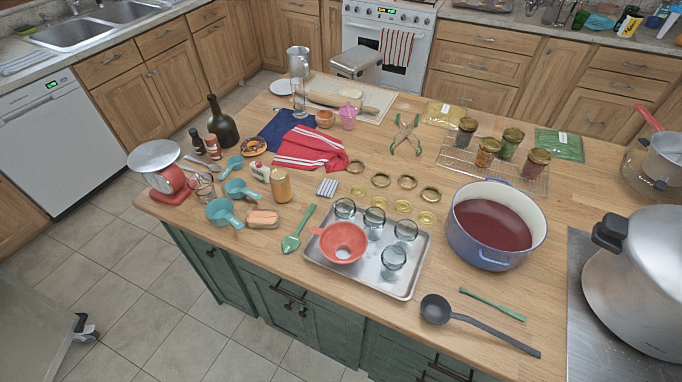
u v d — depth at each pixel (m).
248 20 3.104
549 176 1.197
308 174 1.200
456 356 0.797
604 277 0.796
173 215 1.069
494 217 1.009
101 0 2.351
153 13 2.281
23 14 2.052
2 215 1.818
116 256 2.000
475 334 0.816
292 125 1.403
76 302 1.802
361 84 1.635
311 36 2.974
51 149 1.912
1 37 1.995
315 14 2.807
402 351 1.027
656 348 0.733
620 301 0.754
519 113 2.620
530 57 2.314
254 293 1.322
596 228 0.794
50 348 1.403
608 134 2.437
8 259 1.983
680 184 1.036
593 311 0.852
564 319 0.842
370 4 2.498
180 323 1.726
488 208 1.033
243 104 3.140
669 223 0.731
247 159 1.255
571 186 1.163
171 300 1.811
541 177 1.169
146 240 2.080
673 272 0.657
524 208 0.986
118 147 2.284
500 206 1.039
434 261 0.956
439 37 2.491
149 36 2.249
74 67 1.901
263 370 1.575
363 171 1.212
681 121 2.183
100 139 2.153
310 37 2.983
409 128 1.392
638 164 1.243
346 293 0.888
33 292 1.330
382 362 1.200
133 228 2.143
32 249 2.032
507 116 2.701
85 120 2.030
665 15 2.166
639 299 0.710
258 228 1.034
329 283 0.908
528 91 2.476
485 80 2.570
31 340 1.317
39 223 2.001
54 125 1.887
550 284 0.908
